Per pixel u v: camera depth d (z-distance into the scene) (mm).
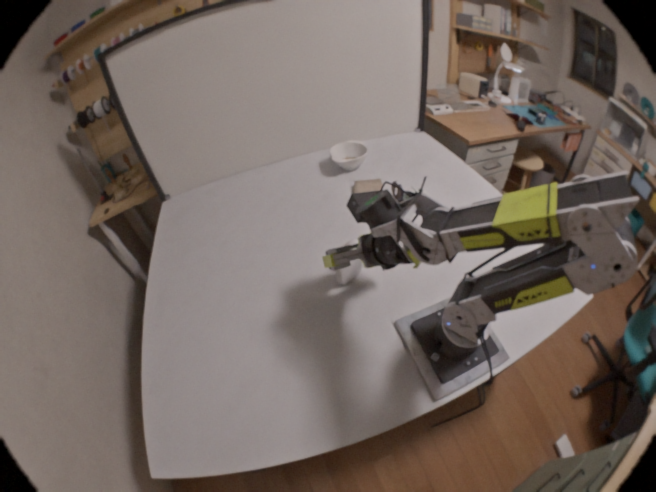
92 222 938
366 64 857
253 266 706
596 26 814
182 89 724
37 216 635
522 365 1055
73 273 823
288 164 1025
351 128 1044
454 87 1540
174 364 537
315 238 749
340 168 967
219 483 856
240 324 597
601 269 185
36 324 526
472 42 1289
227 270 706
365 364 512
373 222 401
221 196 937
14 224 491
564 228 203
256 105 861
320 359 529
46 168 702
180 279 701
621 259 160
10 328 387
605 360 849
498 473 754
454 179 873
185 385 504
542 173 1655
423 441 929
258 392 491
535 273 266
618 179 157
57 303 674
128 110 690
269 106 879
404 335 531
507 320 526
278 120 930
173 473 372
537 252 289
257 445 421
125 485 561
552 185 233
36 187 633
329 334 563
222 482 860
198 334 586
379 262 459
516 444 818
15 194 497
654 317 570
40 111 605
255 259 721
